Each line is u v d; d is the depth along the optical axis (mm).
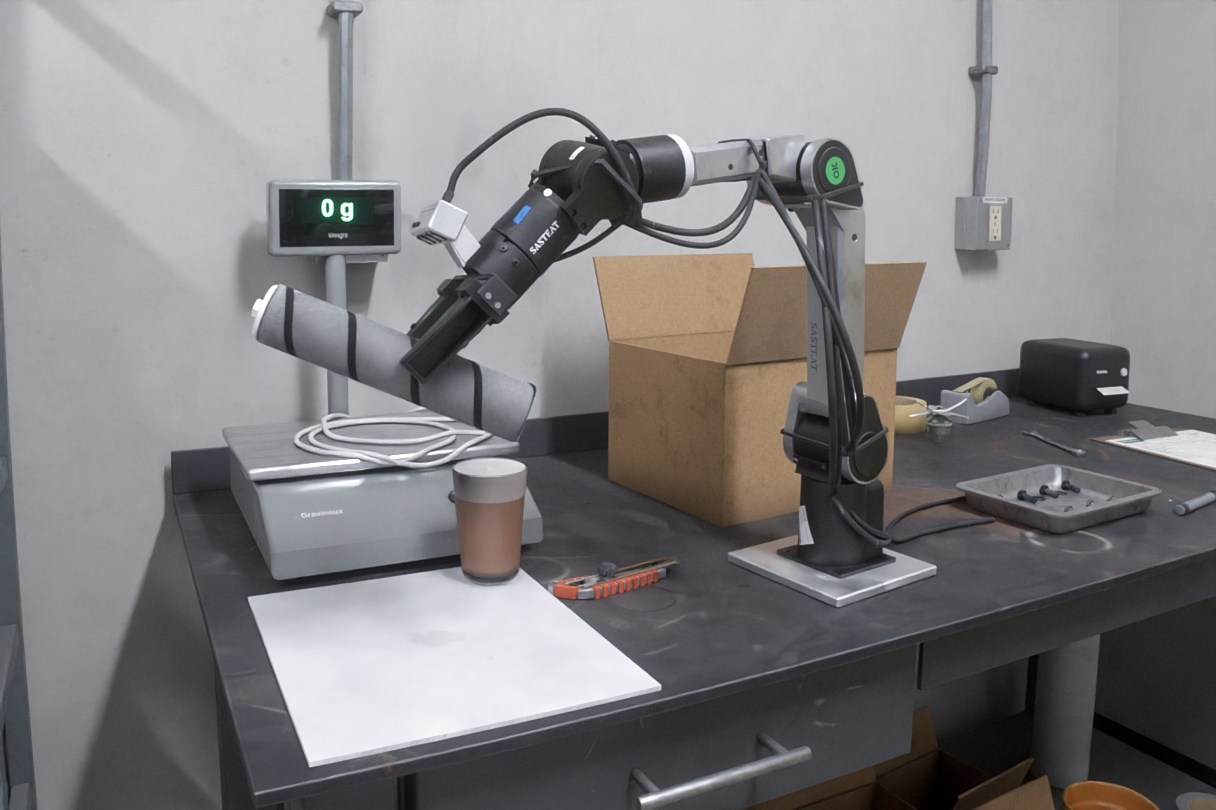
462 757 654
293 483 1021
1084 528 1096
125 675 1279
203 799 1333
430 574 974
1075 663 1636
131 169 1242
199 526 1136
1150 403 1997
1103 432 1593
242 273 1310
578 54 1494
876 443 942
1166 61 1935
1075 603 981
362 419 1232
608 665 768
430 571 982
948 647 903
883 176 1769
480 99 1434
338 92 1322
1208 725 1887
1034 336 1975
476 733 672
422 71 1394
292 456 1058
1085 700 1640
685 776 779
